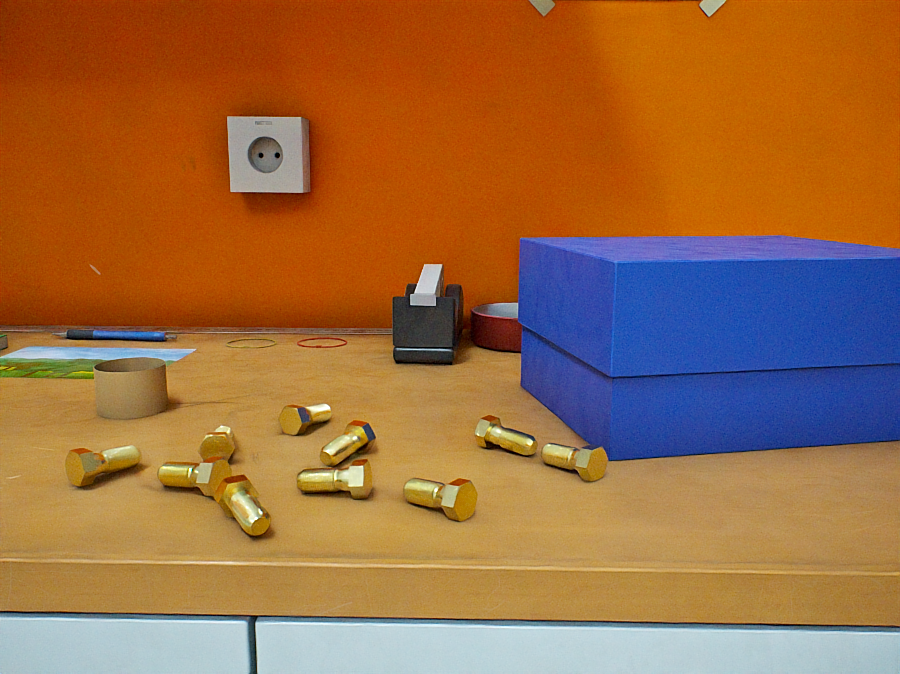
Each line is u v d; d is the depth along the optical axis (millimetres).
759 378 508
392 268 937
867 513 421
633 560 367
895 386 531
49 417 580
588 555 372
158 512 417
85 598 368
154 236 935
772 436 518
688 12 874
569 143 905
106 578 366
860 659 366
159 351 801
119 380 570
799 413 519
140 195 926
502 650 369
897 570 360
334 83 897
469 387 672
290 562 364
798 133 898
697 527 403
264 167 891
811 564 365
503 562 365
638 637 366
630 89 892
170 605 368
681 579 360
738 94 890
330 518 411
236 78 898
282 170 874
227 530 396
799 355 507
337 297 945
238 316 952
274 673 374
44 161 920
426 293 744
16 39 894
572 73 890
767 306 496
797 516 417
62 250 941
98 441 528
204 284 945
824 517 416
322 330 909
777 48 880
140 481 459
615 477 470
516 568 361
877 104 890
